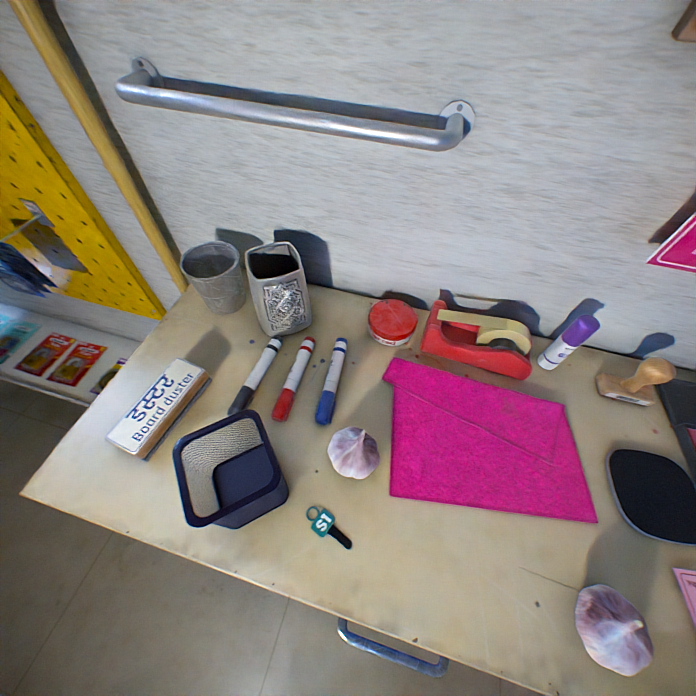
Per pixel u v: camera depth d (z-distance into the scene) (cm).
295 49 29.3
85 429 38.2
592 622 26.6
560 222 34.9
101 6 30.9
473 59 26.5
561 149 29.6
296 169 38.6
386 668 83.7
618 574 31.3
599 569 31.5
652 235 33.3
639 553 32.4
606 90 25.7
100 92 37.9
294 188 40.8
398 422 39.5
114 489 34.5
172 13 29.8
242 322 48.2
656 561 32.0
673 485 35.7
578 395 42.6
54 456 36.3
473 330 45.5
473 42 25.7
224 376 42.8
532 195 33.5
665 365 36.7
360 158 35.5
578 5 22.7
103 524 32.7
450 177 34.4
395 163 34.8
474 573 31.1
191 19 29.7
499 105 28.4
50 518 101.3
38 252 68.3
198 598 90.9
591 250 36.3
